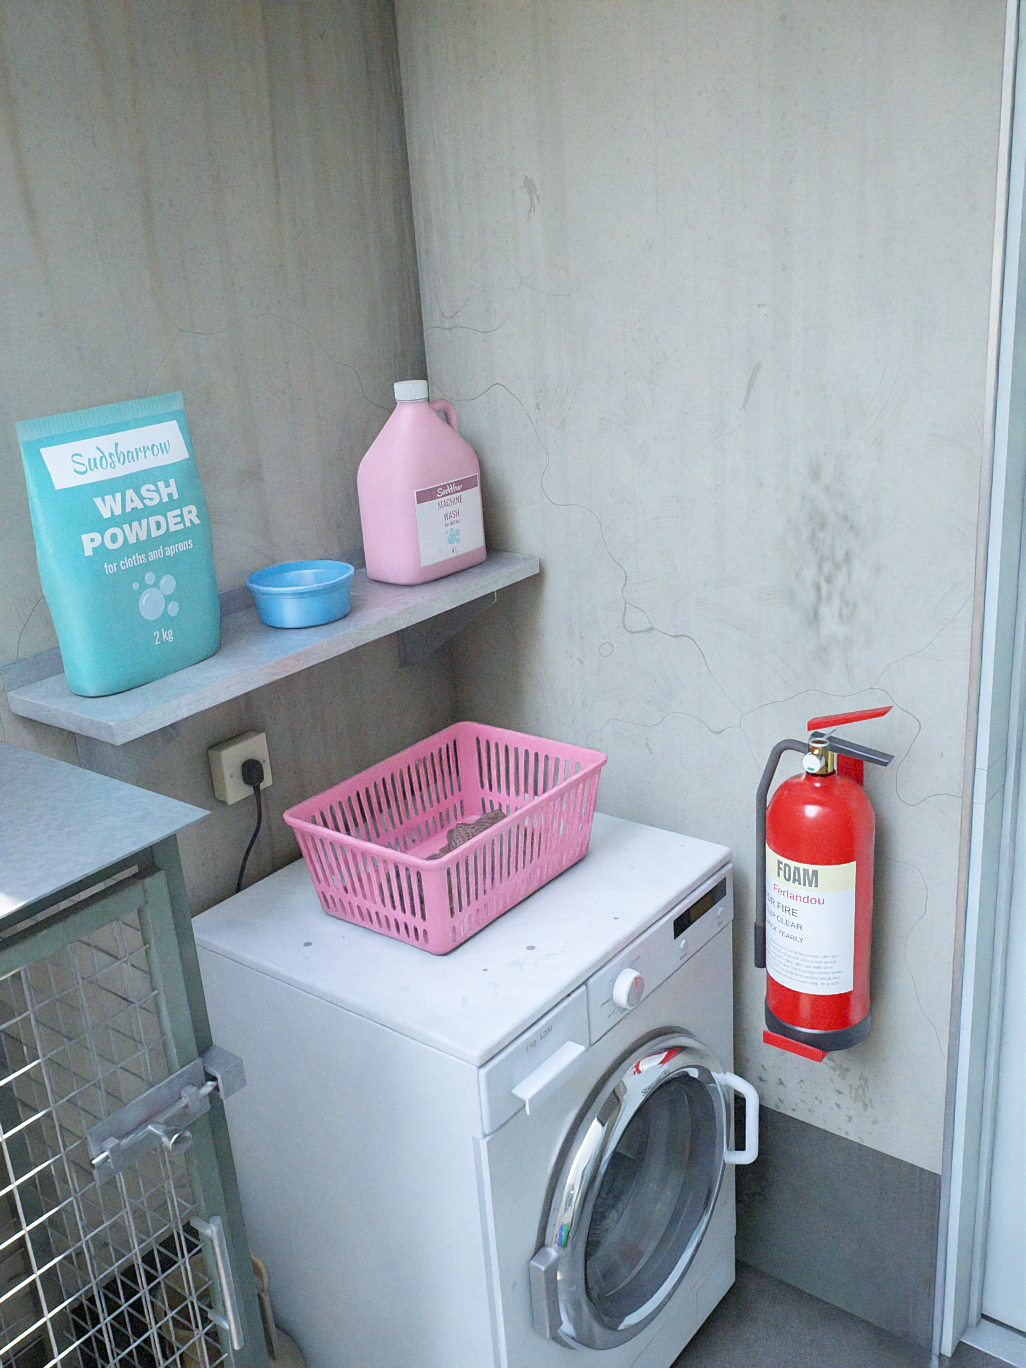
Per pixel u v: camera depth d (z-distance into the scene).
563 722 2.152
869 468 1.685
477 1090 1.527
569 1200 1.669
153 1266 1.941
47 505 1.462
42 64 1.503
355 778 1.876
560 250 1.869
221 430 1.790
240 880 1.927
